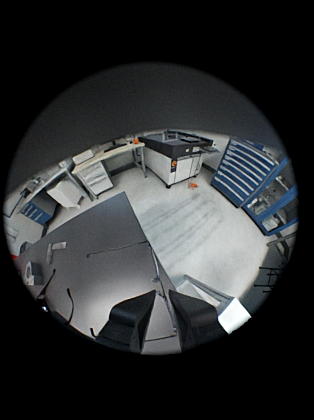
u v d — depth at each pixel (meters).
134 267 0.140
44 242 0.170
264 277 0.367
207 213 1.125
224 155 0.896
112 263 0.145
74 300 0.085
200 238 0.935
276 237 0.575
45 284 0.086
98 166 1.100
